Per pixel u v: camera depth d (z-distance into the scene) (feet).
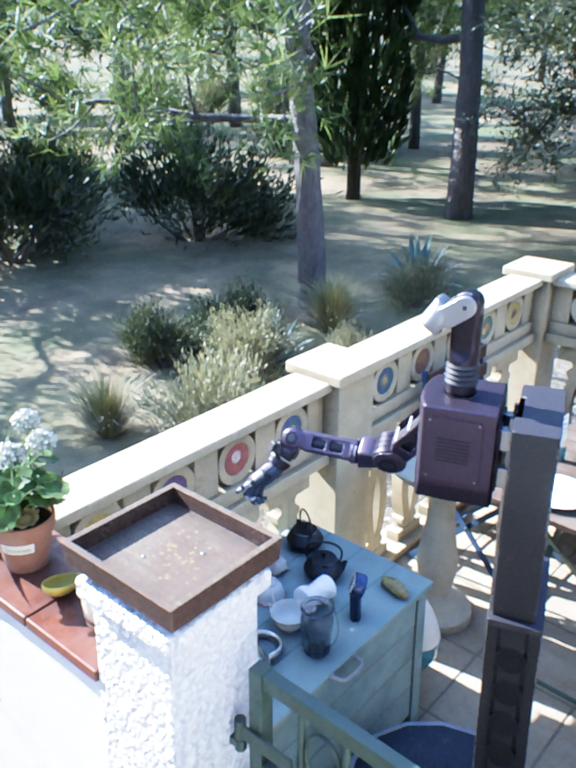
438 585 9.826
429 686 9.104
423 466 5.444
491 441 5.208
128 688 4.678
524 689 5.642
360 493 9.758
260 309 19.915
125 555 4.587
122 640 4.565
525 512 5.194
